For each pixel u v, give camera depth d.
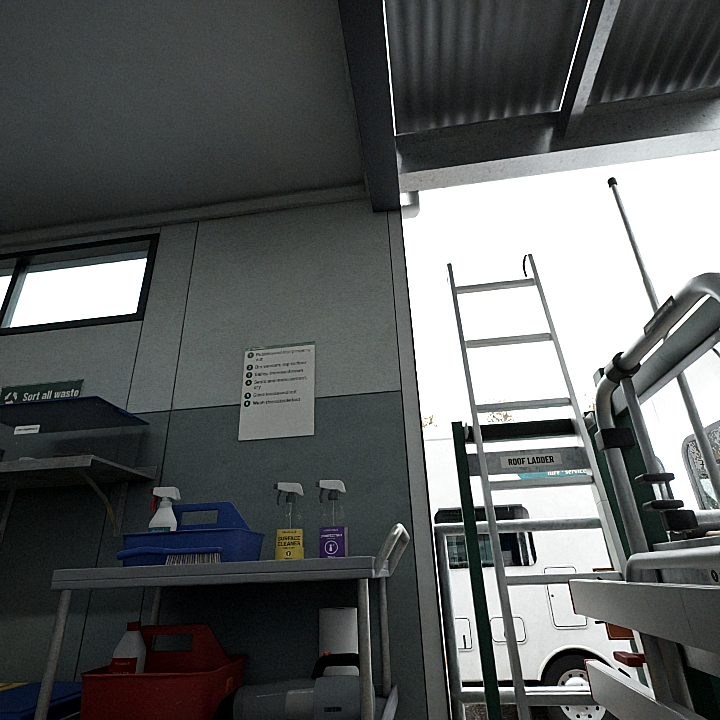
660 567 0.684
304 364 1.843
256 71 1.716
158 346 1.991
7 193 2.202
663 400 2.648
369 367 1.800
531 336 1.739
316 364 1.840
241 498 1.657
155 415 1.851
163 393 1.888
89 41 1.600
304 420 1.742
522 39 2.013
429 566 1.474
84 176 2.127
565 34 1.988
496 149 2.255
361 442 1.678
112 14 1.527
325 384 1.797
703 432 1.147
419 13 1.904
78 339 2.071
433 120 2.351
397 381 1.758
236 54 1.657
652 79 2.183
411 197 2.543
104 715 1.093
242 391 1.833
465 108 2.301
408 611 1.430
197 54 1.653
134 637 1.191
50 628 1.566
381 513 1.564
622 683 0.849
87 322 2.095
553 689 1.359
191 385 1.885
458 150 2.290
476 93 2.217
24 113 1.834
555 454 1.550
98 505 1.726
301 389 1.798
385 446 1.659
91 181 2.154
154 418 1.846
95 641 1.527
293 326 1.932
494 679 1.318
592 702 1.148
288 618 1.471
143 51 1.637
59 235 2.332
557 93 2.241
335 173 2.163
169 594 1.555
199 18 1.547
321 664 1.058
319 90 1.791
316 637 1.437
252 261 2.113
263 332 1.941
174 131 1.931
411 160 2.308
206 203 2.306
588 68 1.912
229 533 1.263
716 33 2.016
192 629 1.245
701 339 0.676
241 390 1.841
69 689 1.309
